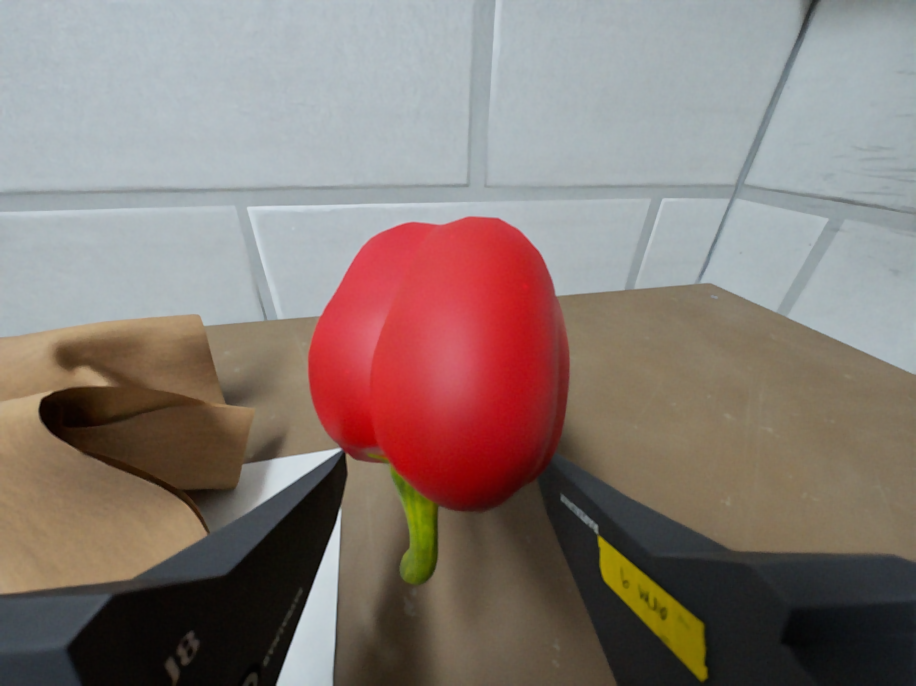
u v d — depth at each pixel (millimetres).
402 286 84
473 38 259
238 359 261
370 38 245
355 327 80
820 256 317
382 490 170
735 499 170
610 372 258
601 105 304
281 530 78
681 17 283
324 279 325
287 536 80
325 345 81
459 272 78
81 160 242
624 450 195
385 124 274
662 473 182
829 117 300
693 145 343
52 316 288
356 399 76
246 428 170
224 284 307
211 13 221
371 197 300
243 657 66
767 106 340
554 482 103
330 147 273
